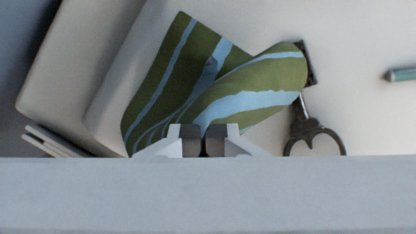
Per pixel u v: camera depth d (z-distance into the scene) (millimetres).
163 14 306
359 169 111
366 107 313
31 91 377
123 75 320
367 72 309
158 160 120
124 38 367
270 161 117
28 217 94
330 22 304
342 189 102
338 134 318
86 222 92
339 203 96
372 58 307
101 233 90
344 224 88
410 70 298
